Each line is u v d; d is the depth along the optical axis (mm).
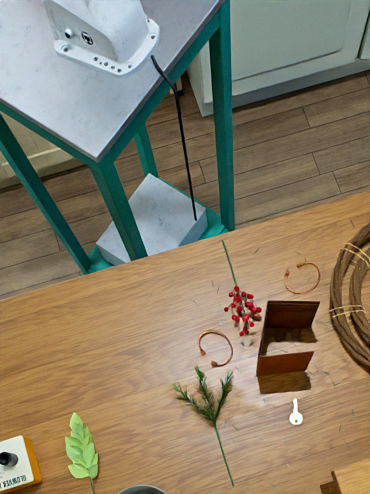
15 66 882
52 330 834
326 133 1877
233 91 1747
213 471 800
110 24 818
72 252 1524
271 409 816
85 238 1805
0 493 771
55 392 818
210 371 825
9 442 765
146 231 1541
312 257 857
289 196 1837
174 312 840
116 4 812
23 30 893
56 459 801
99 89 876
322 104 1896
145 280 848
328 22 1598
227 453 805
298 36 1613
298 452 806
